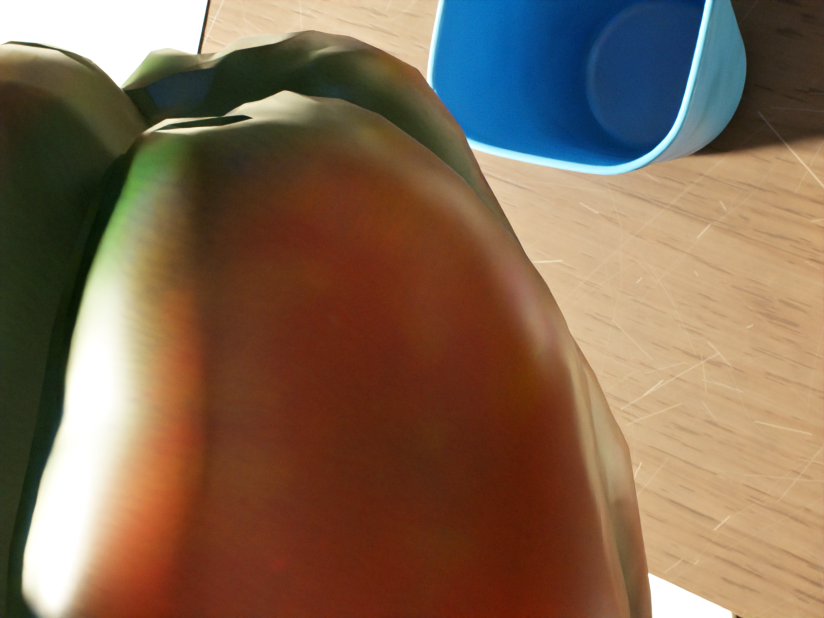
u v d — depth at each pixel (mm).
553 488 109
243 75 126
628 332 435
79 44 504
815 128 414
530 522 106
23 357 108
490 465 104
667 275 431
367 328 101
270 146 105
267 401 98
